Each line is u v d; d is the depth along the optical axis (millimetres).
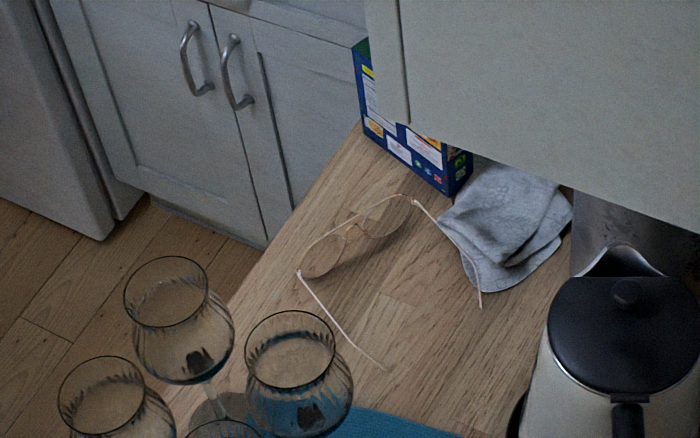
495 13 535
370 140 1336
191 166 2176
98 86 2116
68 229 2483
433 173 1268
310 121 1882
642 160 557
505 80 564
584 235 1087
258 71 1838
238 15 1758
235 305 1222
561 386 914
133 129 2184
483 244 1192
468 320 1185
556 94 554
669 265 1035
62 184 2287
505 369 1148
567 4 508
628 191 578
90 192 2300
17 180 2383
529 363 1149
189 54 1897
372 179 1303
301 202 1293
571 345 902
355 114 1809
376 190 1293
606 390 880
